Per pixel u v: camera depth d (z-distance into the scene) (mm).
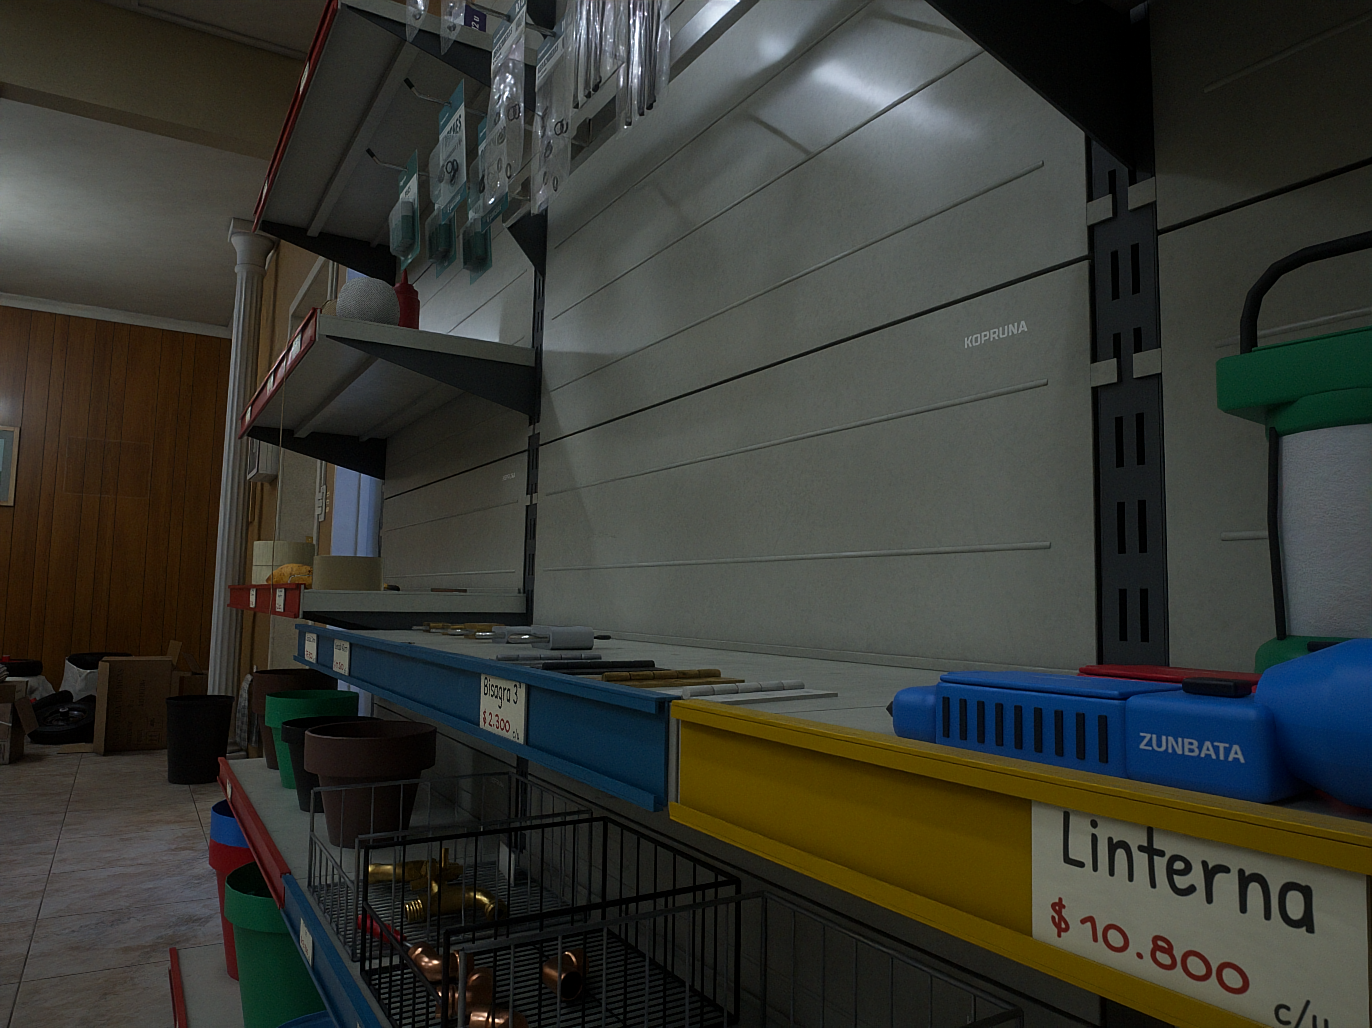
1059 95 495
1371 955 151
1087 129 507
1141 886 186
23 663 5458
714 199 920
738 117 892
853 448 719
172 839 3040
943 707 282
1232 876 170
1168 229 510
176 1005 1529
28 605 5889
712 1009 767
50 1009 1775
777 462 802
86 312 6141
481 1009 696
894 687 499
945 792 235
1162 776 226
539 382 1301
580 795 1094
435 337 1231
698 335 930
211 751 3963
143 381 6319
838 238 750
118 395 6234
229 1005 1554
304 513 4109
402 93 1452
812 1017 716
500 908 946
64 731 4824
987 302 613
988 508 602
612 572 1059
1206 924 174
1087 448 541
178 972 1663
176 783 3915
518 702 481
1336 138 434
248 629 4847
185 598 6373
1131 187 527
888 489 683
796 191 803
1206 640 474
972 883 226
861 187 730
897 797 249
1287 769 213
